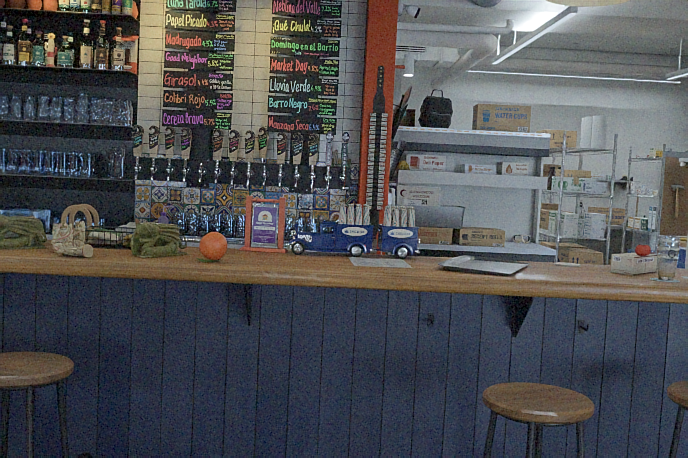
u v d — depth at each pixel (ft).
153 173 16.830
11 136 17.431
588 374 10.008
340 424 9.979
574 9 20.116
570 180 22.904
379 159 16.732
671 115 37.476
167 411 9.914
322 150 17.594
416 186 18.687
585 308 9.944
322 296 9.853
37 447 9.908
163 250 9.343
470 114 33.650
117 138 17.472
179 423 9.929
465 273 9.208
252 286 9.822
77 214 17.593
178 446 9.951
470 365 9.963
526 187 19.503
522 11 22.449
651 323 9.979
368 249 10.458
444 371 9.961
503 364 9.972
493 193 20.357
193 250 10.217
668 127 37.515
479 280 8.911
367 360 9.927
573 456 10.084
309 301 9.853
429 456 10.038
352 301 9.866
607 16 22.548
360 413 9.975
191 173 17.130
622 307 9.955
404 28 23.655
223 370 9.892
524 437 10.049
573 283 8.940
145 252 9.194
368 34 16.644
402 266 9.560
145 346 9.846
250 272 8.848
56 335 9.809
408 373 9.952
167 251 9.390
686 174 25.572
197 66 17.043
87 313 9.798
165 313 9.821
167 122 17.114
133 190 17.565
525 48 37.076
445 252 18.483
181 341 9.852
